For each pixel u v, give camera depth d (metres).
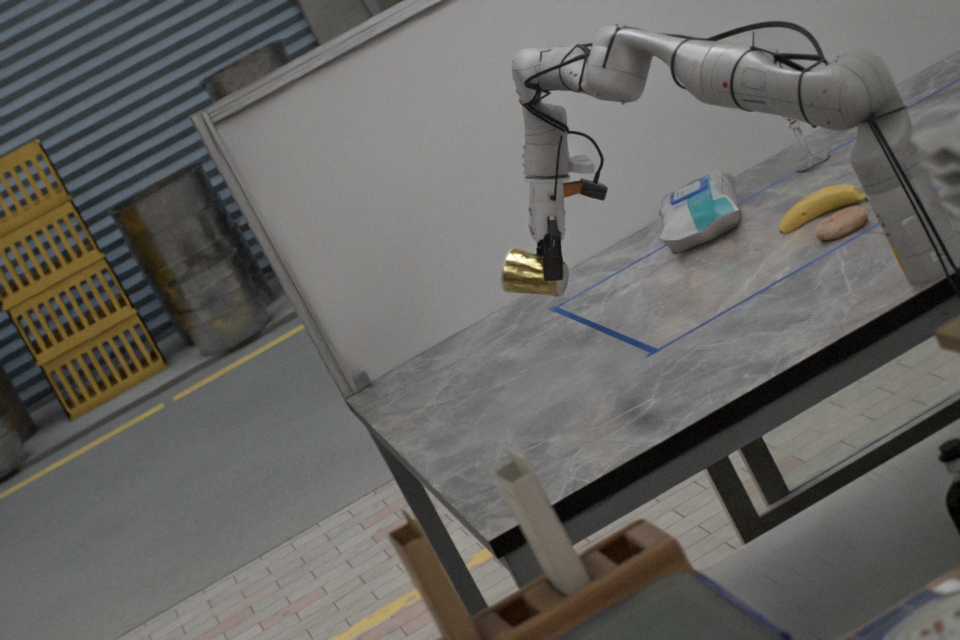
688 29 4.475
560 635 1.730
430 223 4.413
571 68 3.635
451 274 4.433
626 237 4.497
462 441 3.700
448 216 4.419
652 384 3.471
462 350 4.293
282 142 4.337
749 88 3.308
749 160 4.530
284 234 4.358
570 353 3.882
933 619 1.437
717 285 3.822
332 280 4.387
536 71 3.786
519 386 3.845
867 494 4.495
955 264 3.263
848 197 3.868
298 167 4.349
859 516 4.410
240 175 4.298
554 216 3.829
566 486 3.212
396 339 4.425
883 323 3.237
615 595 1.738
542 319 4.209
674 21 4.467
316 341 4.363
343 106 4.353
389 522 6.833
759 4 4.498
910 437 5.004
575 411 3.540
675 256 4.156
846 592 4.109
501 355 4.107
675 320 3.747
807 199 3.904
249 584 6.952
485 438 3.649
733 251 3.982
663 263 4.152
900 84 4.570
